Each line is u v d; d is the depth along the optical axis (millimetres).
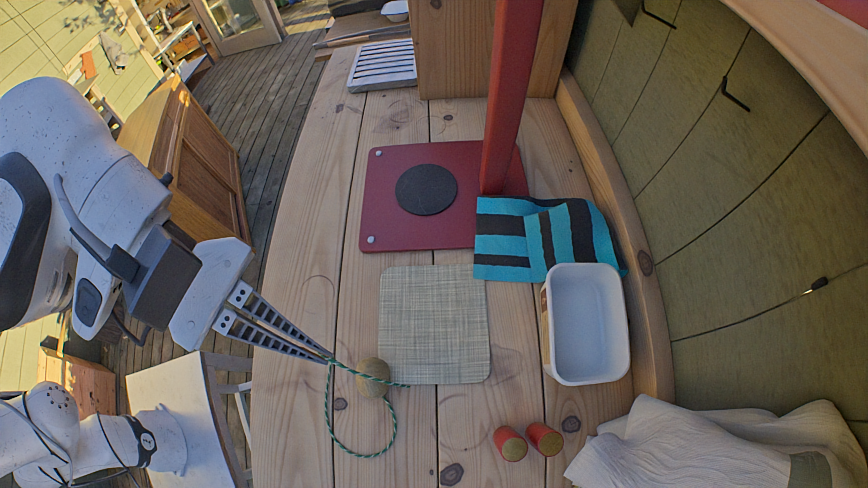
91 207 89
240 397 902
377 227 410
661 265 293
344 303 374
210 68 2655
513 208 391
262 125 1875
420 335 347
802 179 75
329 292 382
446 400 312
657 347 264
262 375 336
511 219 385
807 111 54
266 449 290
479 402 308
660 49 223
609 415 279
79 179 81
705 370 193
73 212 58
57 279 79
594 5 327
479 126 491
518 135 476
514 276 369
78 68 719
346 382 329
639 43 258
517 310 352
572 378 288
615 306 302
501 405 304
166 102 897
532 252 368
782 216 104
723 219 184
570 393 300
